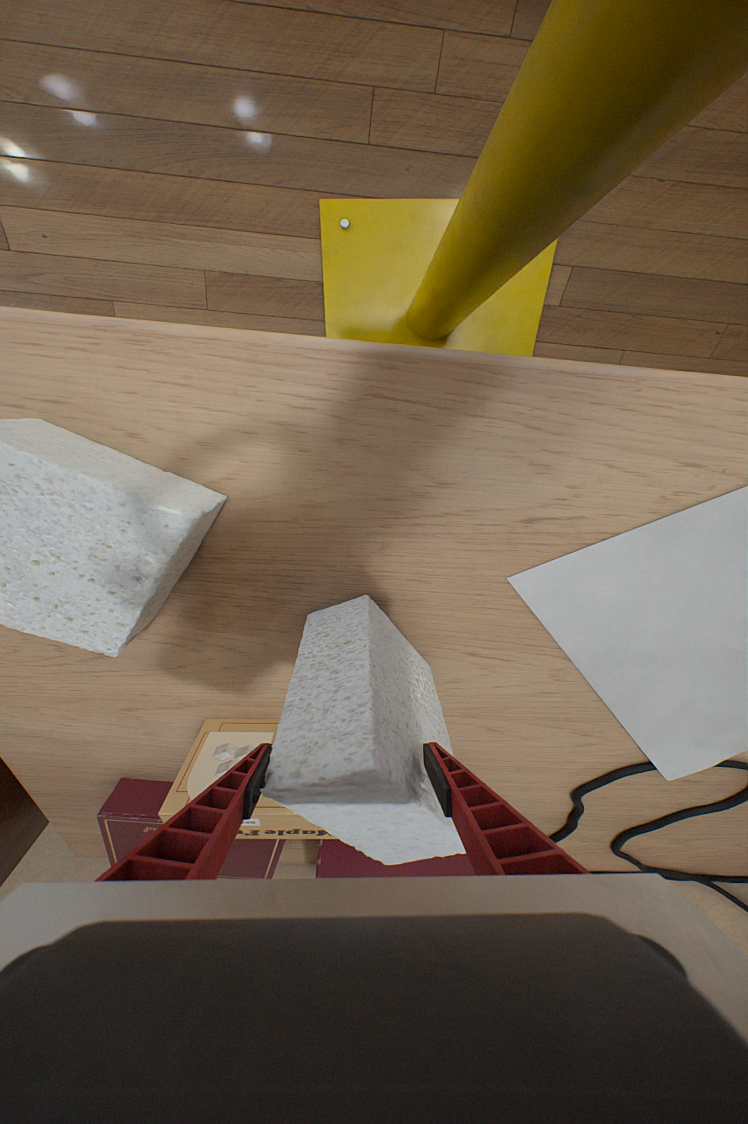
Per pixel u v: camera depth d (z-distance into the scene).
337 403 0.149
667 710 0.259
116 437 0.156
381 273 0.797
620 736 0.278
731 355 0.893
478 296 0.536
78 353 0.139
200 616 0.212
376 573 0.195
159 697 0.252
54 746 0.285
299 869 0.415
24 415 0.151
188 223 0.761
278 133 0.692
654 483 0.168
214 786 0.104
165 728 0.272
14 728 0.272
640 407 0.150
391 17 0.619
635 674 0.238
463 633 0.219
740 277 0.811
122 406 0.150
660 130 0.218
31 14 0.618
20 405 0.149
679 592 0.201
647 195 0.739
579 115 0.216
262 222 0.761
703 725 0.269
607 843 0.386
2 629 0.217
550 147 0.245
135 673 0.239
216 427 0.154
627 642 0.222
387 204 0.737
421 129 0.689
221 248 0.783
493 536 0.183
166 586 0.176
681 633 0.218
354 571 0.195
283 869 0.414
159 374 0.143
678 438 0.157
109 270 0.803
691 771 0.290
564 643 0.223
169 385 0.145
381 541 0.184
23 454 0.122
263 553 0.188
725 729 0.272
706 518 0.176
